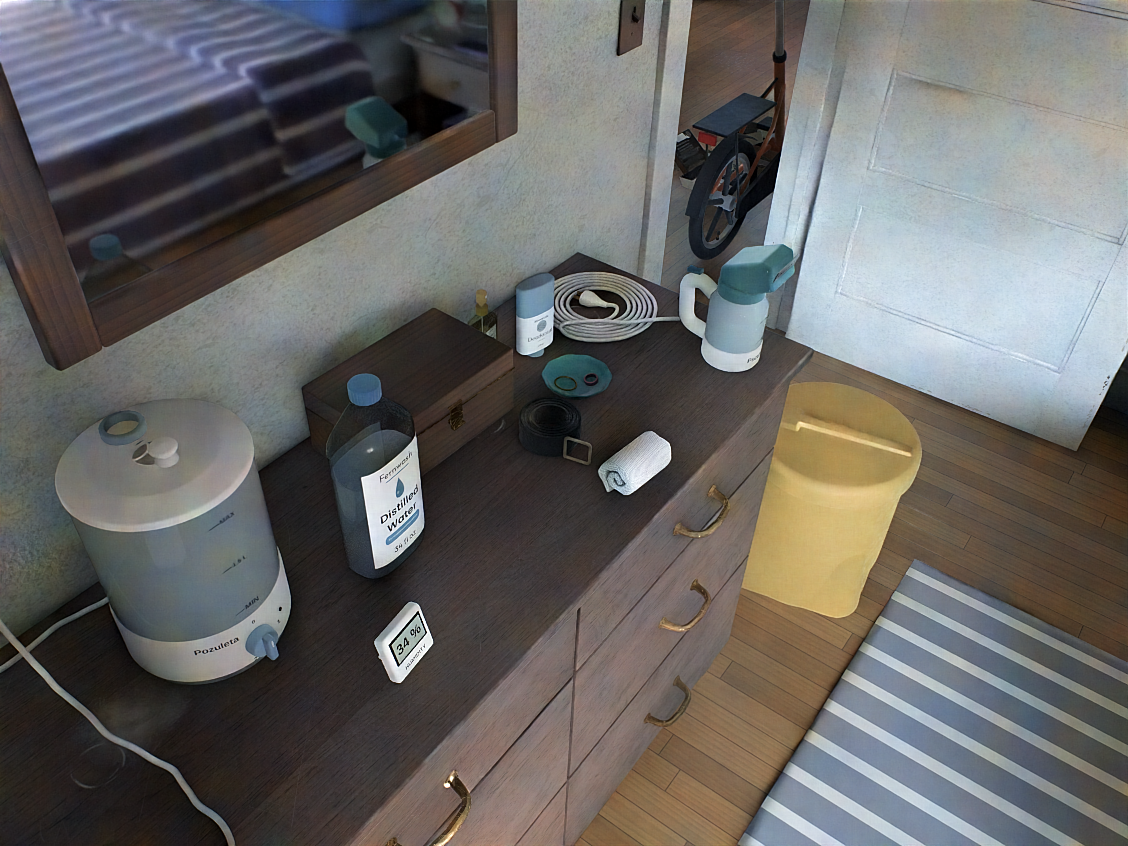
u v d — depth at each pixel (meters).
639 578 1.311
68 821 0.896
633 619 1.367
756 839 1.766
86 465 0.884
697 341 1.497
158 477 0.875
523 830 1.363
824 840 1.769
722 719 1.957
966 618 2.163
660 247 1.953
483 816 1.201
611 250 1.825
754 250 1.362
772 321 2.972
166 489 0.865
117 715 0.980
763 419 1.481
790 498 1.981
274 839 0.890
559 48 1.428
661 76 1.679
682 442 1.320
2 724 0.969
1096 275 2.313
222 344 1.137
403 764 0.950
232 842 0.881
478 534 1.181
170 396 1.106
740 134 3.057
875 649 2.092
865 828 1.788
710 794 1.835
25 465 0.989
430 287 1.417
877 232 2.588
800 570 2.087
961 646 2.105
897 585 2.236
